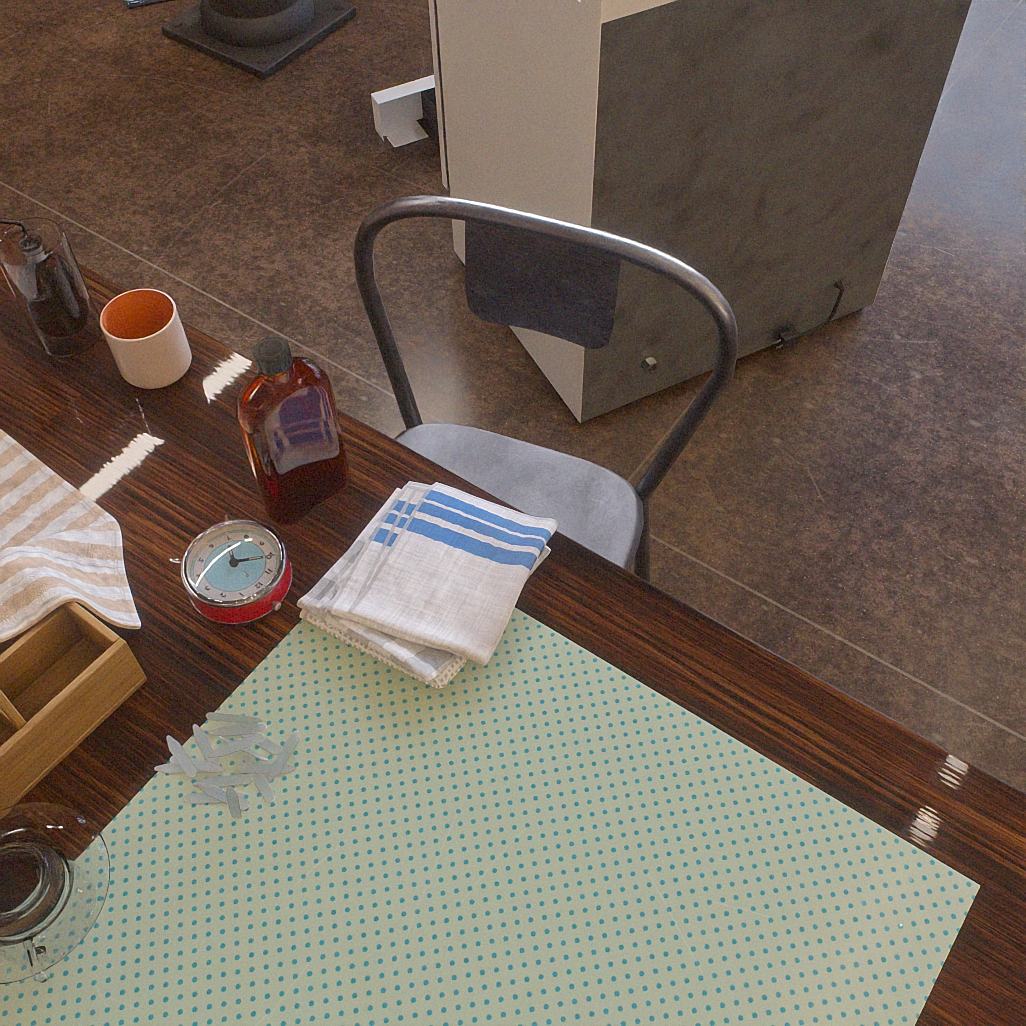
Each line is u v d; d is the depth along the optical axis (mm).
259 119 3060
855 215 2303
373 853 942
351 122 3047
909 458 2348
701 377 2488
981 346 2532
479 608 1056
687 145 1933
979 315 2590
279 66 3184
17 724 934
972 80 3125
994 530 2238
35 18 3366
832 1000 870
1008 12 3321
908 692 2033
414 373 2505
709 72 1835
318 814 962
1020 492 2293
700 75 1831
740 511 2273
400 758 991
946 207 2812
